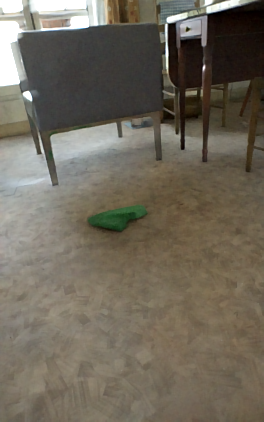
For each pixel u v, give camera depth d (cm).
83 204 136.2
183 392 59.3
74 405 59.0
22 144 240.6
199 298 80.8
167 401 58.1
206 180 147.6
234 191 134.6
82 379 63.6
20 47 124.6
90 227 118.2
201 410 56.1
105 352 68.8
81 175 168.3
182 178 152.3
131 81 149.2
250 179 144.3
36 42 125.9
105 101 148.6
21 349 71.4
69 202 139.5
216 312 76.1
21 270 98.1
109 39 136.7
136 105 156.1
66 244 109.2
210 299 80.1
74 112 144.8
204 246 100.9
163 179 153.2
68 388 62.1
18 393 62.1
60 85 136.8
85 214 127.9
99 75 141.8
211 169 159.4
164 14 221.3
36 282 92.3
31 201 144.2
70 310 81.1
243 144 191.6
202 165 165.6
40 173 177.3
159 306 79.6
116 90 148.3
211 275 88.2
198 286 84.8
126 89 150.1
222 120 231.8
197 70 179.5
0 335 75.6
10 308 83.6
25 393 62.0
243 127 227.3
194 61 176.3
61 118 143.7
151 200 133.9
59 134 258.7
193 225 112.9
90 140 232.0
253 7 120.8
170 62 171.8
